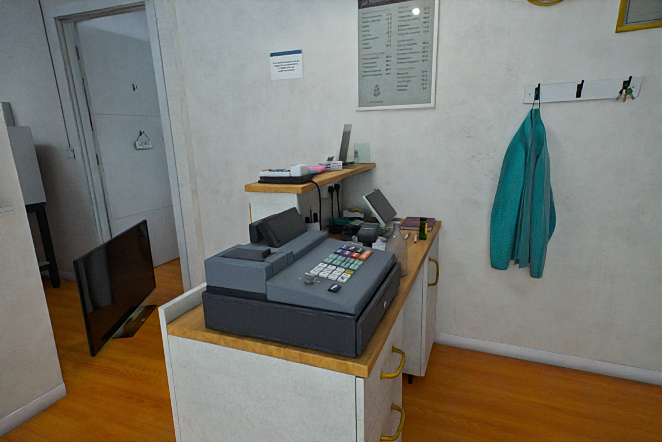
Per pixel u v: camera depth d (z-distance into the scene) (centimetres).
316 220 167.2
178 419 109.1
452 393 181.7
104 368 210.3
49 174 319.9
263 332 91.6
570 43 168.6
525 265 183.5
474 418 166.2
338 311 83.5
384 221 187.1
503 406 172.9
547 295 195.4
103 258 227.5
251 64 228.0
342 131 216.2
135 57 331.9
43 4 278.5
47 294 312.1
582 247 184.7
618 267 181.1
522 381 189.3
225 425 102.2
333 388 85.9
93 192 308.8
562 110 175.1
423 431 159.8
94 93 300.2
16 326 168.8
